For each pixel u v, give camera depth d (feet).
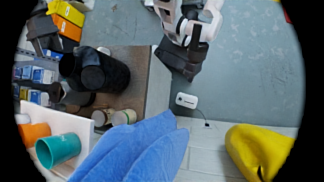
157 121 1.502
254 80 4.464
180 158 1.249
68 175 1.022
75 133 1.147
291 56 4.122
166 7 2.452
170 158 0.996
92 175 0.496
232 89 4.650
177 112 5.111
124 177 0.630
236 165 1.371
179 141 1.340
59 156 0.875
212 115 4.764
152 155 0.772
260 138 0.973
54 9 5.135
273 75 4.288
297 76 4.011
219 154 1.849
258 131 1.095
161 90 3.567
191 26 1.681
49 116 1.264
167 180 0.839
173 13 2.467
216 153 1.882
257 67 4.465
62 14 5.480
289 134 2.988
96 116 2.149
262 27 4.492
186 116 5.009
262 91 4.360
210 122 4.321
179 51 4.716
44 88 2.946
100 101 2.595
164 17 2.979
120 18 6.183
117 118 2.076
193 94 5.006
